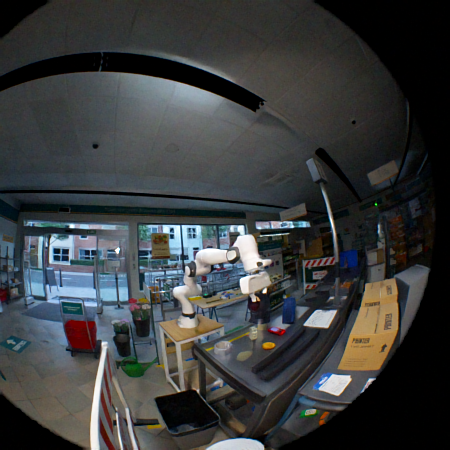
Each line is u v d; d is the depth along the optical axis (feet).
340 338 1.073
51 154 6.363
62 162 7.297
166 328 3.616
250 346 2.226
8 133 3.566
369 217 14.556
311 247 13.598
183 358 4.982
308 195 15.674
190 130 6.520
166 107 5.148
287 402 0.711
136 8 1.117
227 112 5.424
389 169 3.319
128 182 11.015
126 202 14.965
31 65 1.223
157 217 16.788
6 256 7.784
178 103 4.975
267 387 0.953
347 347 0.587
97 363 3.899
